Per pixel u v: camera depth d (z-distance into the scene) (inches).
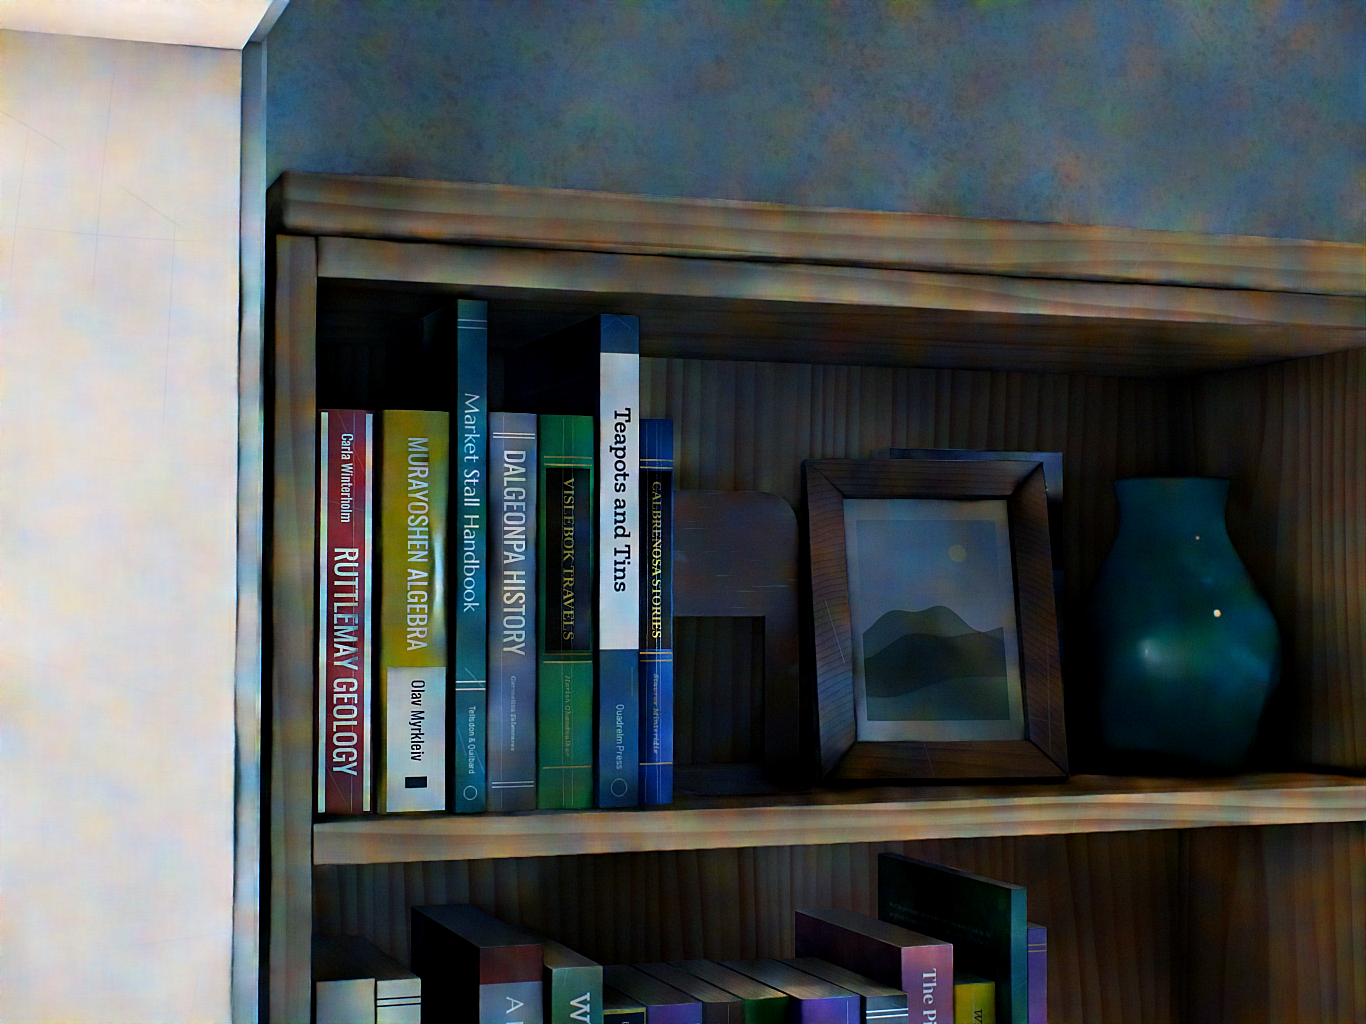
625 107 49.22
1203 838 51.48
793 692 43.87
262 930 35.99
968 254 39.71
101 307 30.84
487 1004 37.58
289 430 35.83
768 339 44.89
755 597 43.67
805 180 50.71
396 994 37.00
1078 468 51.99
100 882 30.51
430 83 47.66
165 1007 30.74
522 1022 37.79
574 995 37.80
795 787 41.70
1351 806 42.84
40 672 30.34
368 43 47.21
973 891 42.25
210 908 31.02
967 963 42.44
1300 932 47.88
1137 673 44.74
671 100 49.62
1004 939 41.04
